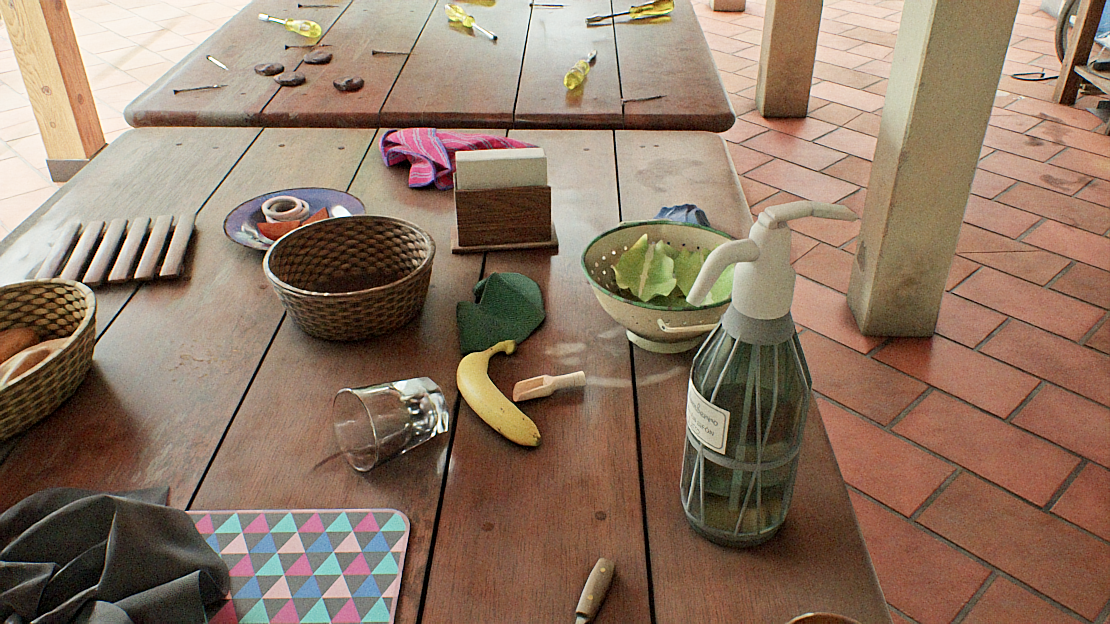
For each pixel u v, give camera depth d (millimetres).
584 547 816
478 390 958
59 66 3054
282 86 1817
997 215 3073
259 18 2202
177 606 712
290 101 1737
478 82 1830
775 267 692
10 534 812
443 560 803
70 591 748
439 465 905
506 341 1056
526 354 1066
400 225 1182
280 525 833
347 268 1209
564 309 1148
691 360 1056
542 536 827
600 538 825
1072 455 2063
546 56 1976
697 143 1605
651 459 914
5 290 1050
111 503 777
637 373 1035
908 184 2216
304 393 1002
